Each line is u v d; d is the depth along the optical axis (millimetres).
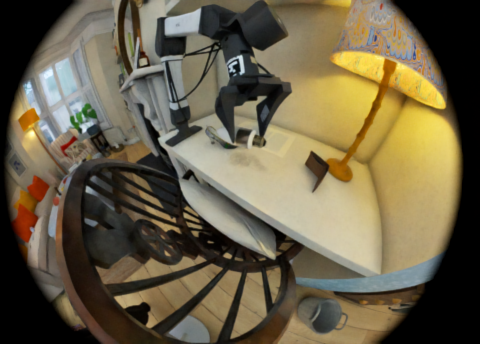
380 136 266
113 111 1575
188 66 464
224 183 310
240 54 141
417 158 93
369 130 293
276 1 187
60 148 888
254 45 128
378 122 251
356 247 151
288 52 337
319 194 268
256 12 89
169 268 661
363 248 143
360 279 132
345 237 175
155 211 1031
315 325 251
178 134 496
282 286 118
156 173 327
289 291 102
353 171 323
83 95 1126
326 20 167
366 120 196
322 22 181
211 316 428
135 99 905
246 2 216
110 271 509
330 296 421
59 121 872
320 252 189
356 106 291
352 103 296
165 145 484
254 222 351
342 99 317
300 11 191
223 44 147
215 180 319
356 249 148
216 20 110
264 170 343
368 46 65
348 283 173
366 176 299
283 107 509
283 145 444
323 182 297
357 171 322
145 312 303
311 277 329
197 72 520
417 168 90
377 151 295
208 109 713
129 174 1424
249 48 142
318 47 257
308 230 204
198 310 454
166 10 210
